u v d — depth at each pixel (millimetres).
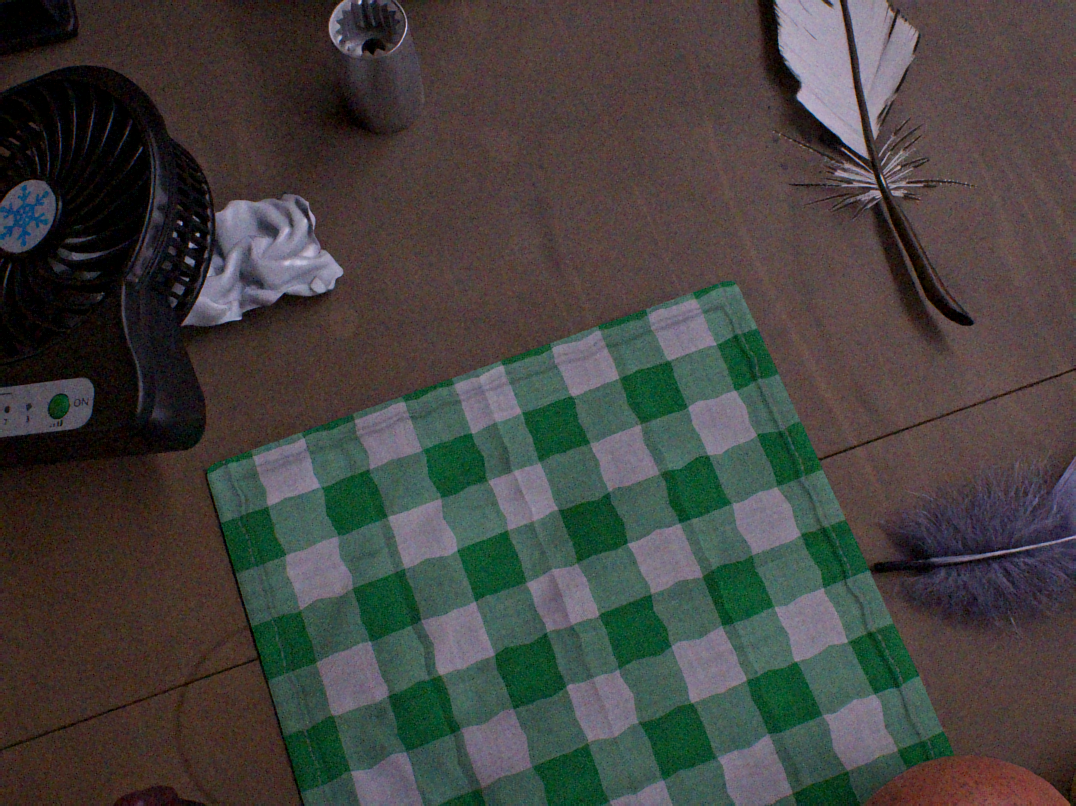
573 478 371
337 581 361
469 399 379
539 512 368
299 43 421
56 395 323
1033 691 353
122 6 426
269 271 378
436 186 404
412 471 372
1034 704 352
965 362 385
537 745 347
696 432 376
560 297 392
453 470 372
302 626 357
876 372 384
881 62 416
